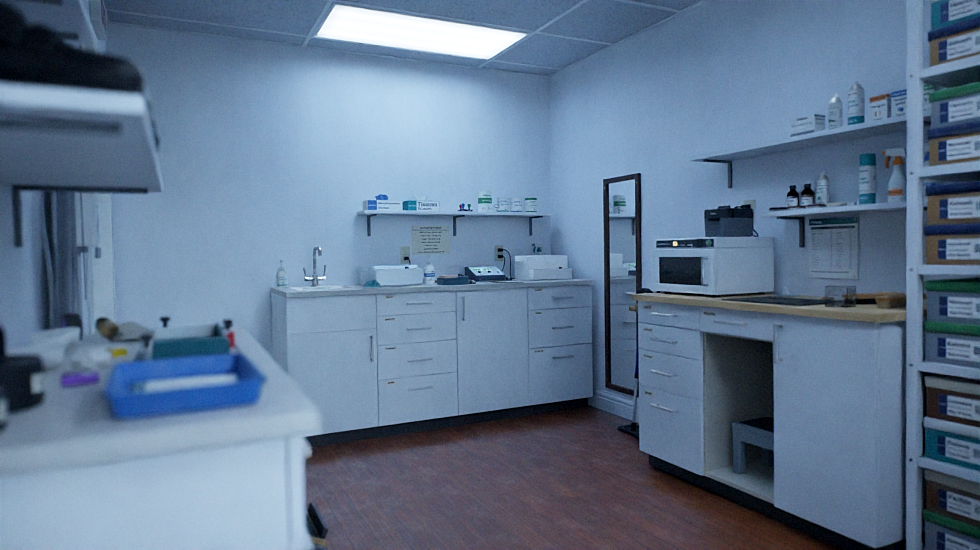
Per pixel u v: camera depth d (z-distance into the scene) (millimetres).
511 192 4725
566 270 4437
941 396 2043
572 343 4271
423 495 2843
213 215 3837
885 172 2570
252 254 3938
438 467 3211
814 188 2858
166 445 746
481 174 4614
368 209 4100
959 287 1985
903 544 2173
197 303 3807
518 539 2394
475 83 4581
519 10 3505
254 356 1267
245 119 3906
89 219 2064
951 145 1994
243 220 3911
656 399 3053
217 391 827
